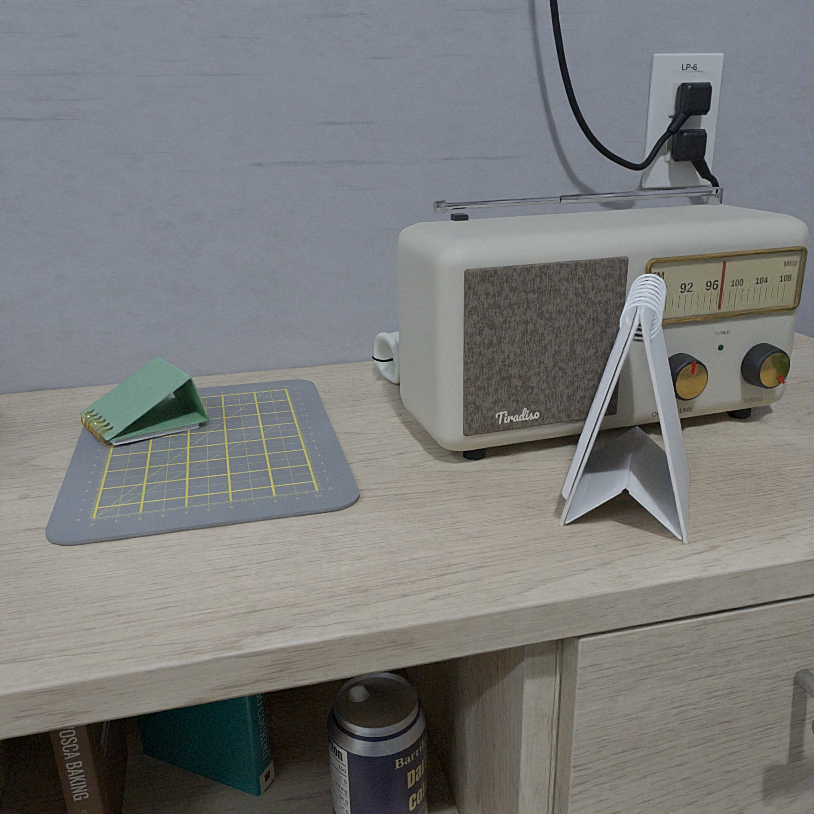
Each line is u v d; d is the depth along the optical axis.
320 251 0.691
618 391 0.524
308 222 0.680
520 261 0.472
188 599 0.380
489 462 0.519
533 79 0.686
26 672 0.332
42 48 0.591
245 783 0.605
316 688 0.716
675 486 0.409
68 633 0.357
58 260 0.643
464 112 0.681
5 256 0.633
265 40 0.625
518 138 0.700
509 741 0.451
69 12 0.587
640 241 0.494
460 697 0.551
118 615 0.369
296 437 0.557
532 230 0.491
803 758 0.460
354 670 0.360
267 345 0.708
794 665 0.432
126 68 0.609
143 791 0.611
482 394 0.491
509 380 0.493
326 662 0.355
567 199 0.559
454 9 0.651
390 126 0.670
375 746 0.503
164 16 0.603
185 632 0.356
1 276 0.637
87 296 0.658
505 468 0.510
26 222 0.628
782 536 0.424
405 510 0.459
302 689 0.716
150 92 0.618
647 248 0.496
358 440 0.557
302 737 0.661
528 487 0.484
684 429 0.565
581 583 0.386
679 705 0.421
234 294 0.686
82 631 0.358
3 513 0.465
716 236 0.510
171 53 0.613
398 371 0.647
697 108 0.701
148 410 0.548
